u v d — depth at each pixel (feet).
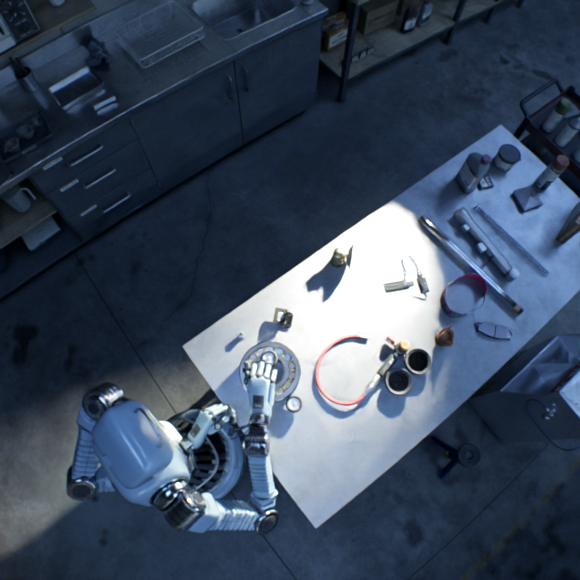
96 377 8.019
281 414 5.149
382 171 9.735
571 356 6.913
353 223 9.251
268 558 6.975
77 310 8.479
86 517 7.125
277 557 6.984
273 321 5.411
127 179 7.959
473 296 5.711
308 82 9.083
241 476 7.291
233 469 6.781
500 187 6.334
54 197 7.095
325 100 10.455
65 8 5.787
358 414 5.160
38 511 7.122
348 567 6.935
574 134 6.569
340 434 5.075
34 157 6.265
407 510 7.277
